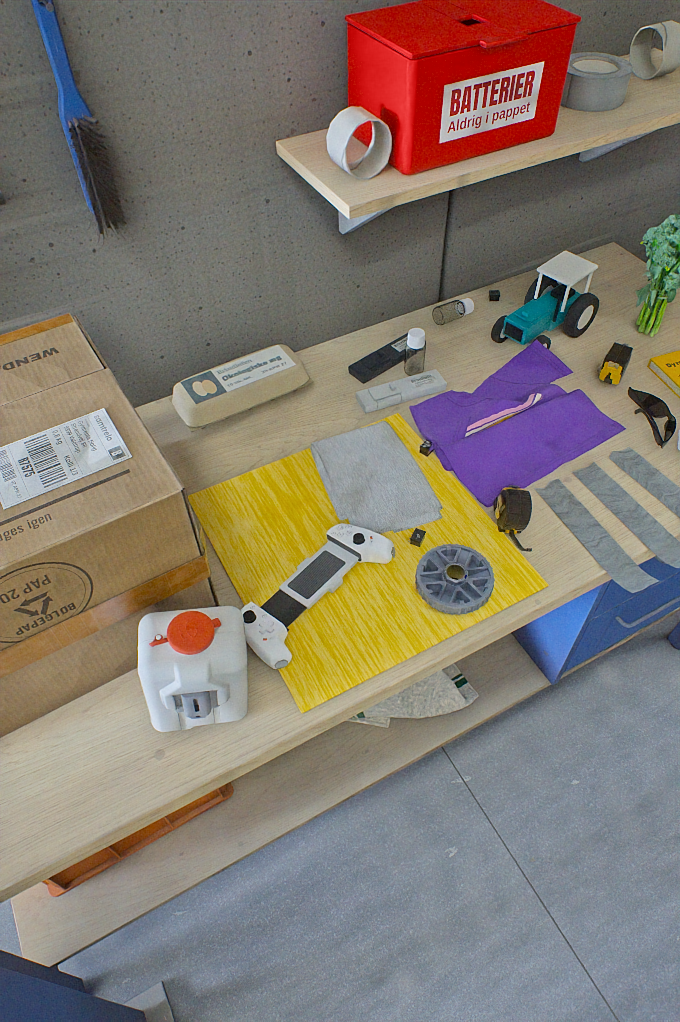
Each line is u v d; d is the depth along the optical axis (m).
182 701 0.822
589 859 1.597
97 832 0.838
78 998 1.075
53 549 0.740
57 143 0.952
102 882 1.401
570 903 1.542
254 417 1.293
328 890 1.565
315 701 0.936
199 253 1.166
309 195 1.191
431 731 1.588
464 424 1.249
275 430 1.270
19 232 1.007
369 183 1.002
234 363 1.283
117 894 1.387
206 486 1.187
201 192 1.096
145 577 0.852
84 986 1.458
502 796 1.688
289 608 1.000
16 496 0.780
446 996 1.438
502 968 1.468
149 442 0.833
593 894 1.552
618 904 1.539
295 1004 1.434
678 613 2.001
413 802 1.683
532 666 1.686
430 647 0.988
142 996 1.437
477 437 1.228
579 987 1.445
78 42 0.885
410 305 1.485
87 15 0.871
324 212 1.228
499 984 1.450
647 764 1.732
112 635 0.894
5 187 0.958
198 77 0.981
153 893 1.387
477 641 0.999
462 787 1.703
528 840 1.625
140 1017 1.377
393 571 1.067
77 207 1.022
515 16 0.973
